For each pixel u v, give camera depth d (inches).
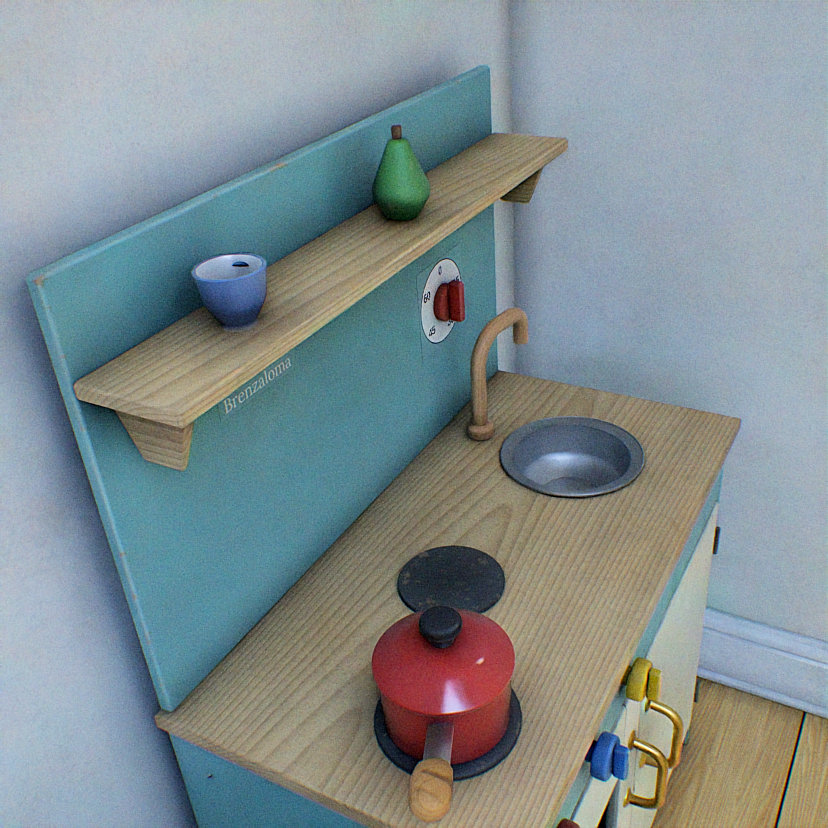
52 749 27.21
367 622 32.02
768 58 39.10
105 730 29.07
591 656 30.02
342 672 30.11
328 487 34.51
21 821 26.71
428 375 39.90
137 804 31.25
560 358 51.73
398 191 30.25
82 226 24.22
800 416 46.40
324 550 35.21
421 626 25.91
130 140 25.04
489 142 38.99
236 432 28.92
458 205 32.25
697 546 40.84
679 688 44.70
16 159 22.10
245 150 29.20
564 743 27.17
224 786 29.69
